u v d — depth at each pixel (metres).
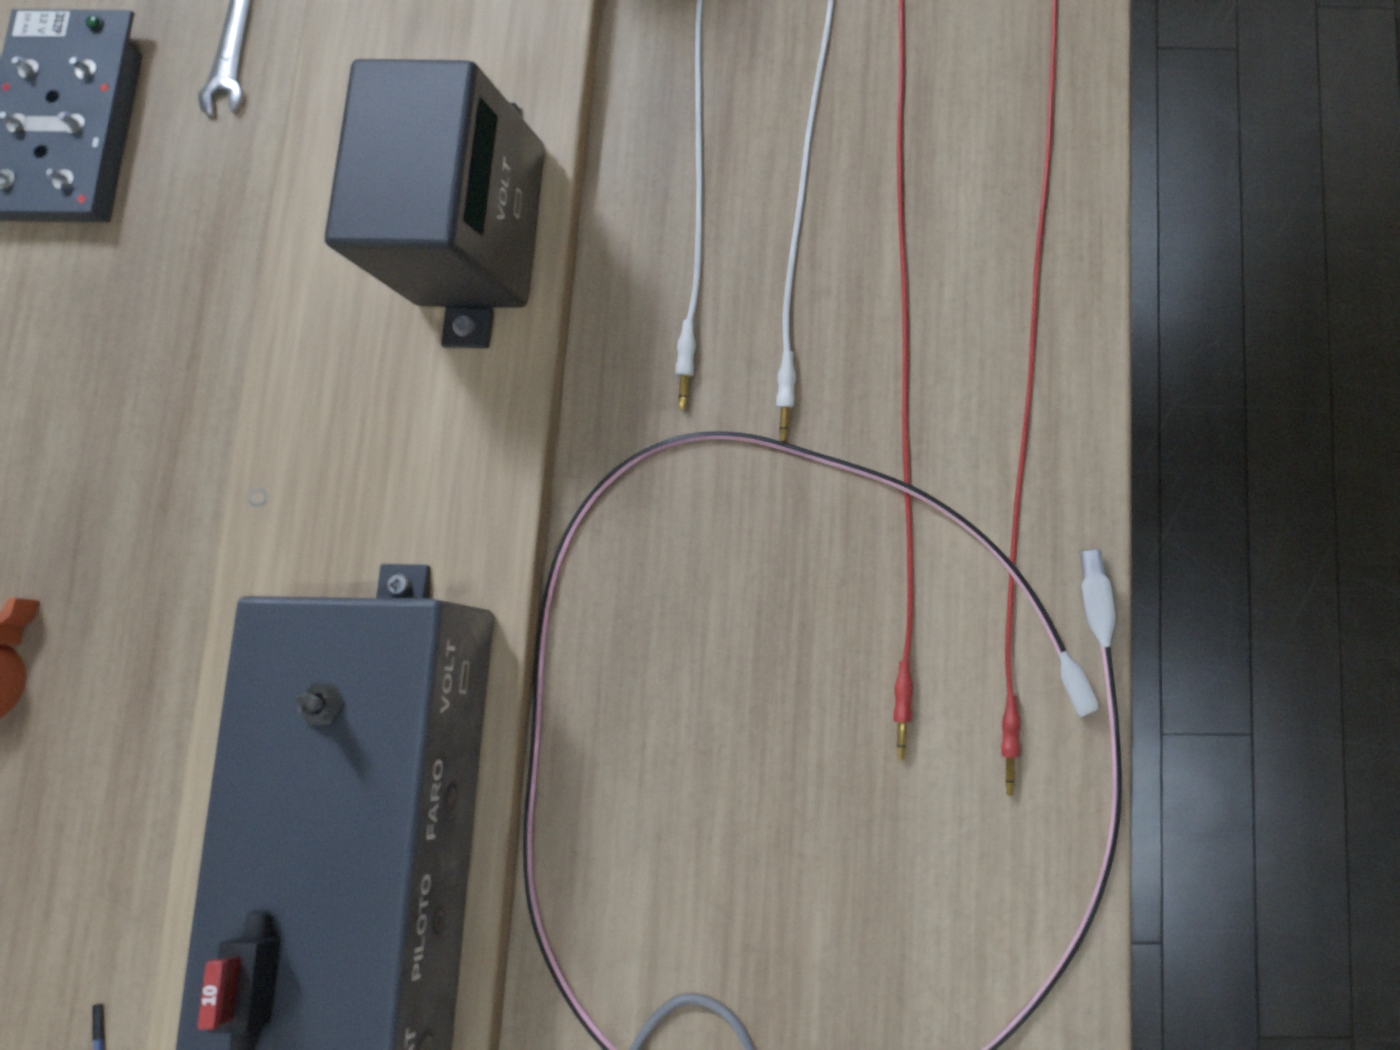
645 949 0.492
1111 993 0.492
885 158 0.568
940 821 0.505
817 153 0.568
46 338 0.540
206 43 0.573
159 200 0.555
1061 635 0.523
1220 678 1.264
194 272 0.548
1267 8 1.432
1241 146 1.393
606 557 0.525
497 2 0.568
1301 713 1.259
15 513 0.523
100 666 0.510
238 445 0.520
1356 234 1.374
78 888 0.491
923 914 0.497
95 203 0.543
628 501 0.531
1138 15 1.426
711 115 0.571
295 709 0.449
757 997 0.489
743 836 0.502
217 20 0.575
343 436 0.522
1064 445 0.541
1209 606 1.280
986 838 0.504
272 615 0.456
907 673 0.513
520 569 0.511
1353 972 1.206
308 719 0.443
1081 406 0.545
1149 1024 1.191
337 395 0.525
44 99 0.551
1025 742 0.513
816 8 0.584
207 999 0.402
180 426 0.533
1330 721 1.258
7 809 0.496
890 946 0.494
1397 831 1.236
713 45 0.578
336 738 0.447
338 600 0.459
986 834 0.505
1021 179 0.567
